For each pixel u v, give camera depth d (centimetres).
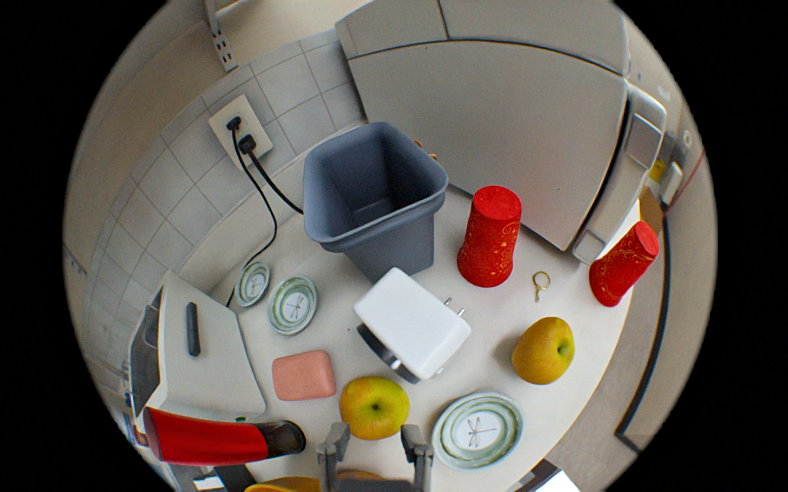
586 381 12.4
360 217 36.5
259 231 39.5
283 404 19.9
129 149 11.3
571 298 19.3
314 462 14.1
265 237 41.2
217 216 32.0
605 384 48.6
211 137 23.8
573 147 12.8
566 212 17.9
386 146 28.8
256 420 18.2
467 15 10.2
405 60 20.8
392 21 16.0
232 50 16.7
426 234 21.0
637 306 61.1
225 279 37.5
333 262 32.5
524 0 5.1
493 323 21.3
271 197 37.7
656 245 8.4
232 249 36.7
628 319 61.4
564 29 5.0
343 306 27.5
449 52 15.7
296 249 36.5
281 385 19.4
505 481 8.4
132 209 16.0
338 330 25.5
